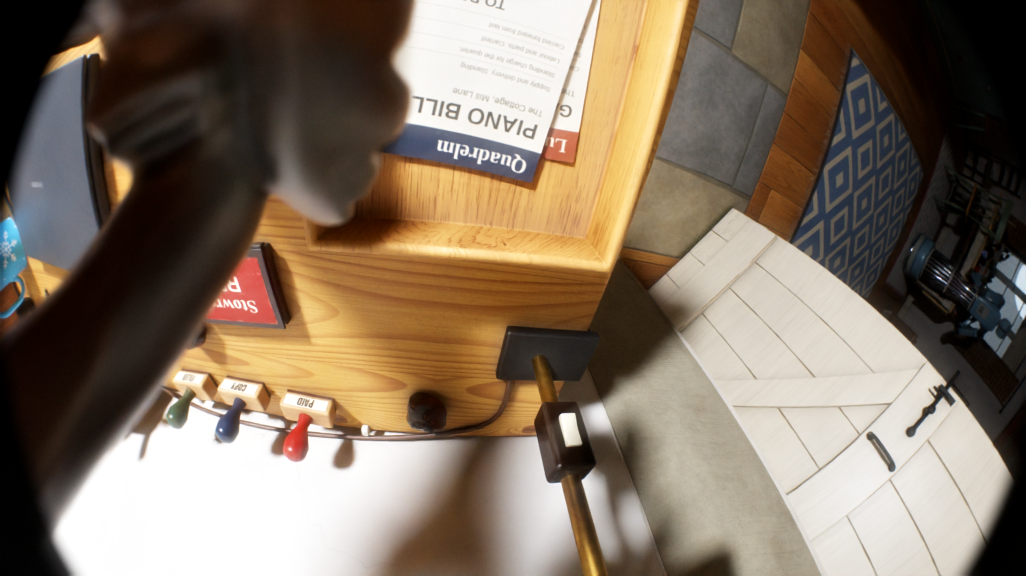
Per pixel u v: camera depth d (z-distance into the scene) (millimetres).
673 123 851
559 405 217
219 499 199
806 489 452
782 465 545
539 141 174
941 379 263
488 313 254
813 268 695
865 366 468
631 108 158
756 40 667
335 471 287
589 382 508
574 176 193
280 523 214
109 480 118
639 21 136
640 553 276
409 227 184
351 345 252
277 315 206
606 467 376
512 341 260
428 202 189
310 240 150
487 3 122
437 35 129
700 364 609
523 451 376
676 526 306
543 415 210
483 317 256
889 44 531
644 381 533
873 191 1088
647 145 148
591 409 459
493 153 175
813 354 608
